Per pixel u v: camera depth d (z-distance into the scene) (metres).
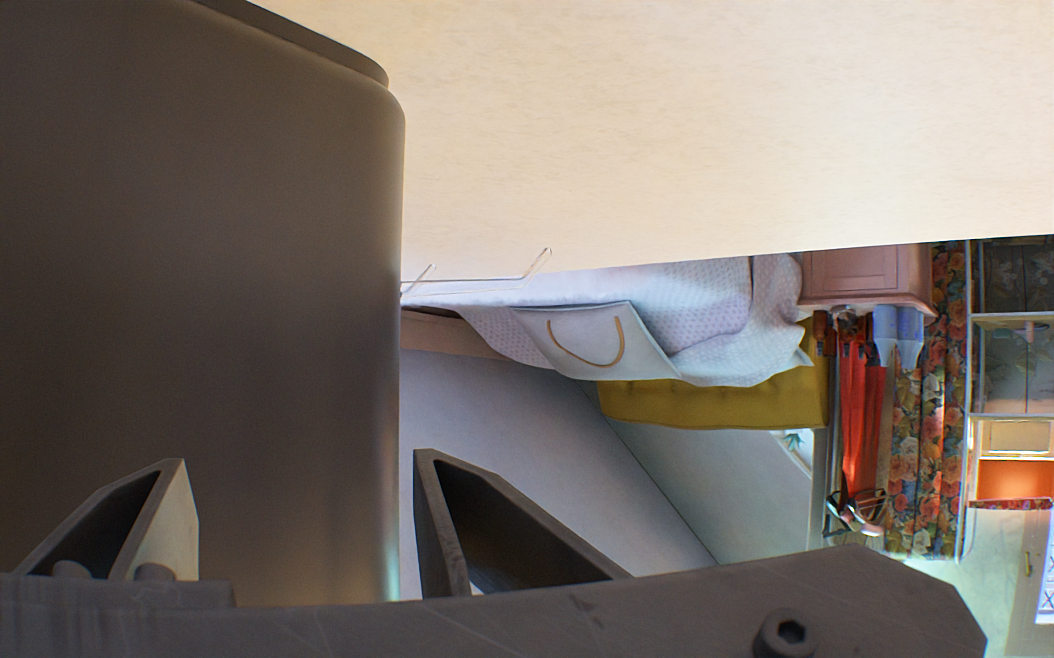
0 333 0.148
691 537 3.614
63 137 0.161
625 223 0.484
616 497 3.514
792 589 0.059
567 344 2.982
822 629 0.056
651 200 0.426
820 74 0.247
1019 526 2.944
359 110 0.244
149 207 0.182
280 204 0.217
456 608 0.055
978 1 0.181
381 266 0.251
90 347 0.168
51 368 0.159
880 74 0.240
